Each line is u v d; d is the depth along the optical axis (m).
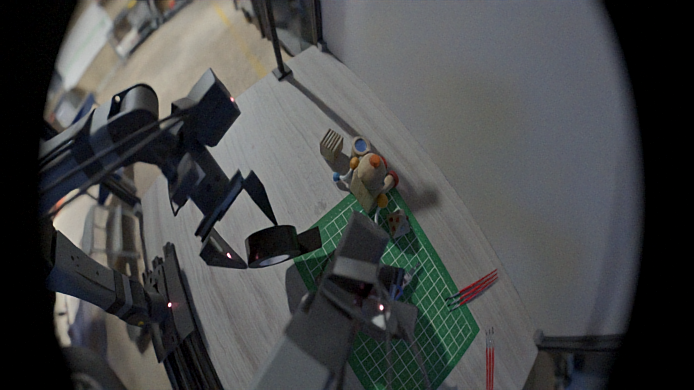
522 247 0.341
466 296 0.406
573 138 0.160
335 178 0.483
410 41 0.382
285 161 0.525
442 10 0.275
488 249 0.441
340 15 0.521
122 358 0.845
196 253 0.440
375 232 0.225
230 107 0.220
